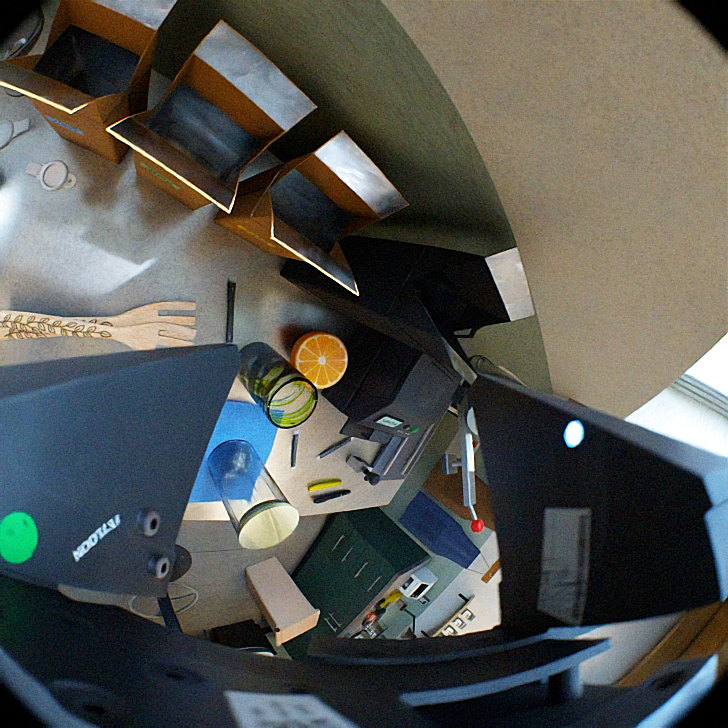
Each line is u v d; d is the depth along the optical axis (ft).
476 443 5.841
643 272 0.587
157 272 1.052
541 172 0.552
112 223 0.839
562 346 1.538
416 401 1.738
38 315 0.696
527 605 0.166
